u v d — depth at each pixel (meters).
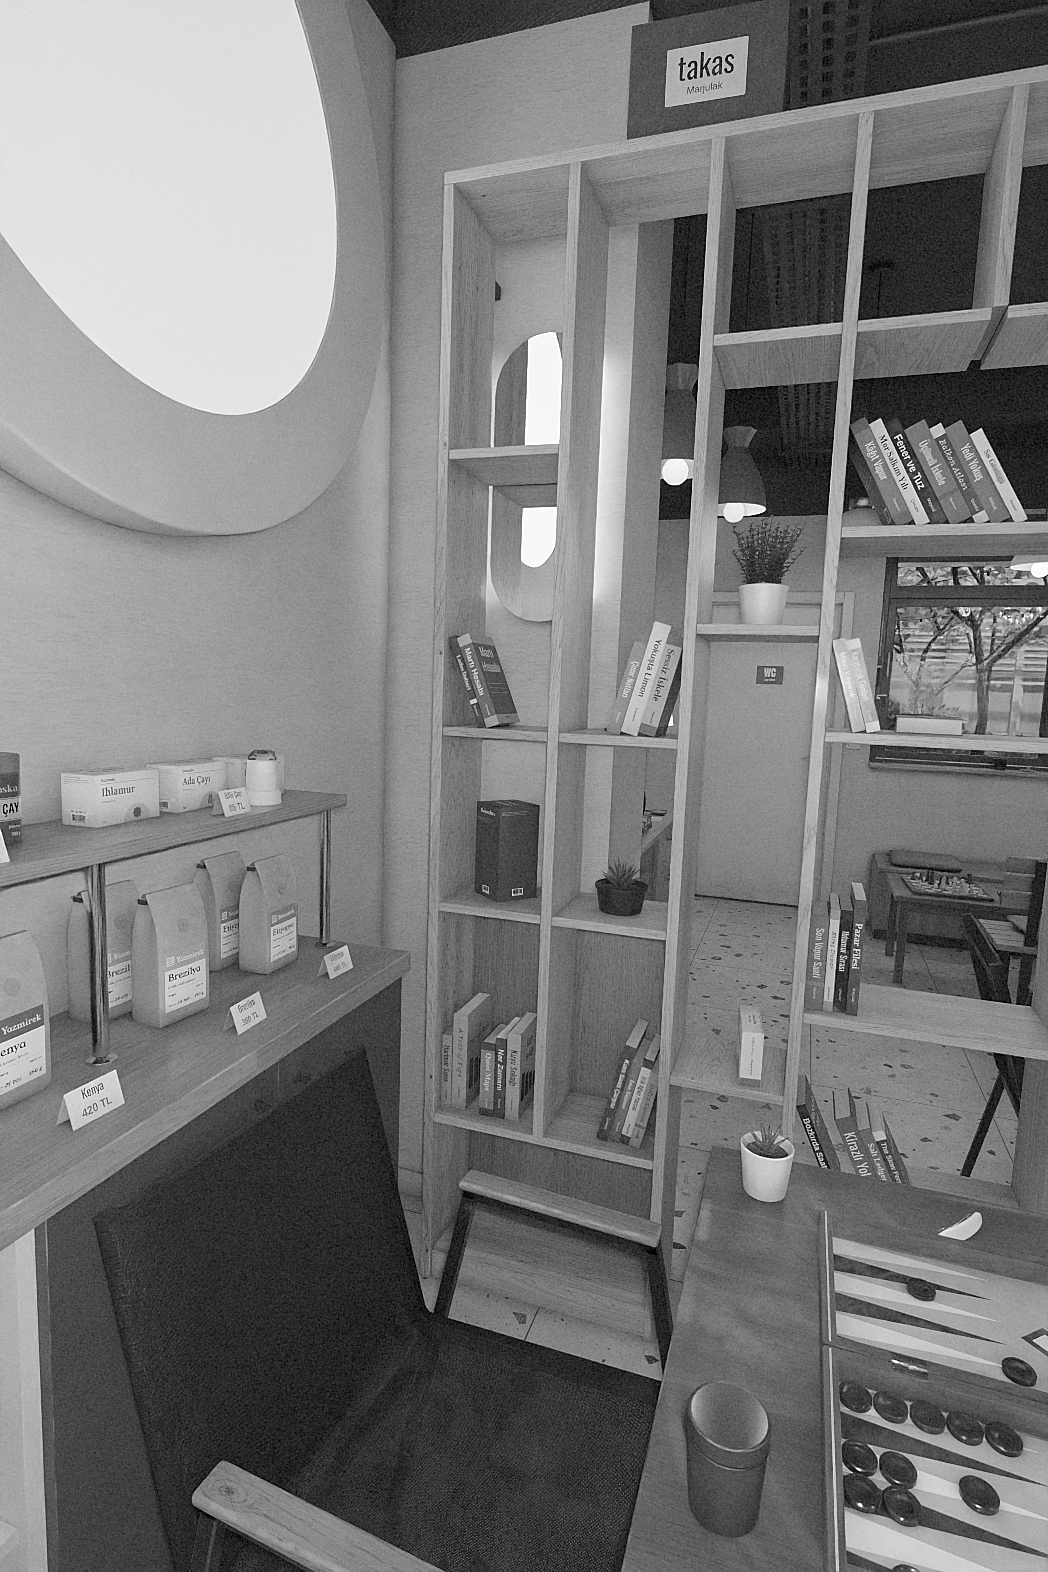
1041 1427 0.750
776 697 5.451
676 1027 1.765
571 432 1.652
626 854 2.214
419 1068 2.233
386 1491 1.011
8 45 0.964
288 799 1.512
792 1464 0.724
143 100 1.153
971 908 3.947
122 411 1.150
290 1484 1.009
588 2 1.816
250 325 1.396
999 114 1.419
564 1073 1.971
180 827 1.197
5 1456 0.887
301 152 1.493
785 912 5.392
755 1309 0.906
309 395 1.559
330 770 1.923
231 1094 1.133
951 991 4.033
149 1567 1.045
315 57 1.502
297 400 1.525
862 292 3.679
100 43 1.081
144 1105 0.992
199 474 1.300
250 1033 1.203
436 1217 1.974
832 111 1.440
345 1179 1.202
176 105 1.209
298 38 1.462
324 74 1.531
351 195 1.643
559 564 1.680
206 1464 0.908
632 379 1.881
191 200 1.250
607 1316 1.829
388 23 1.928
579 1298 1.847
